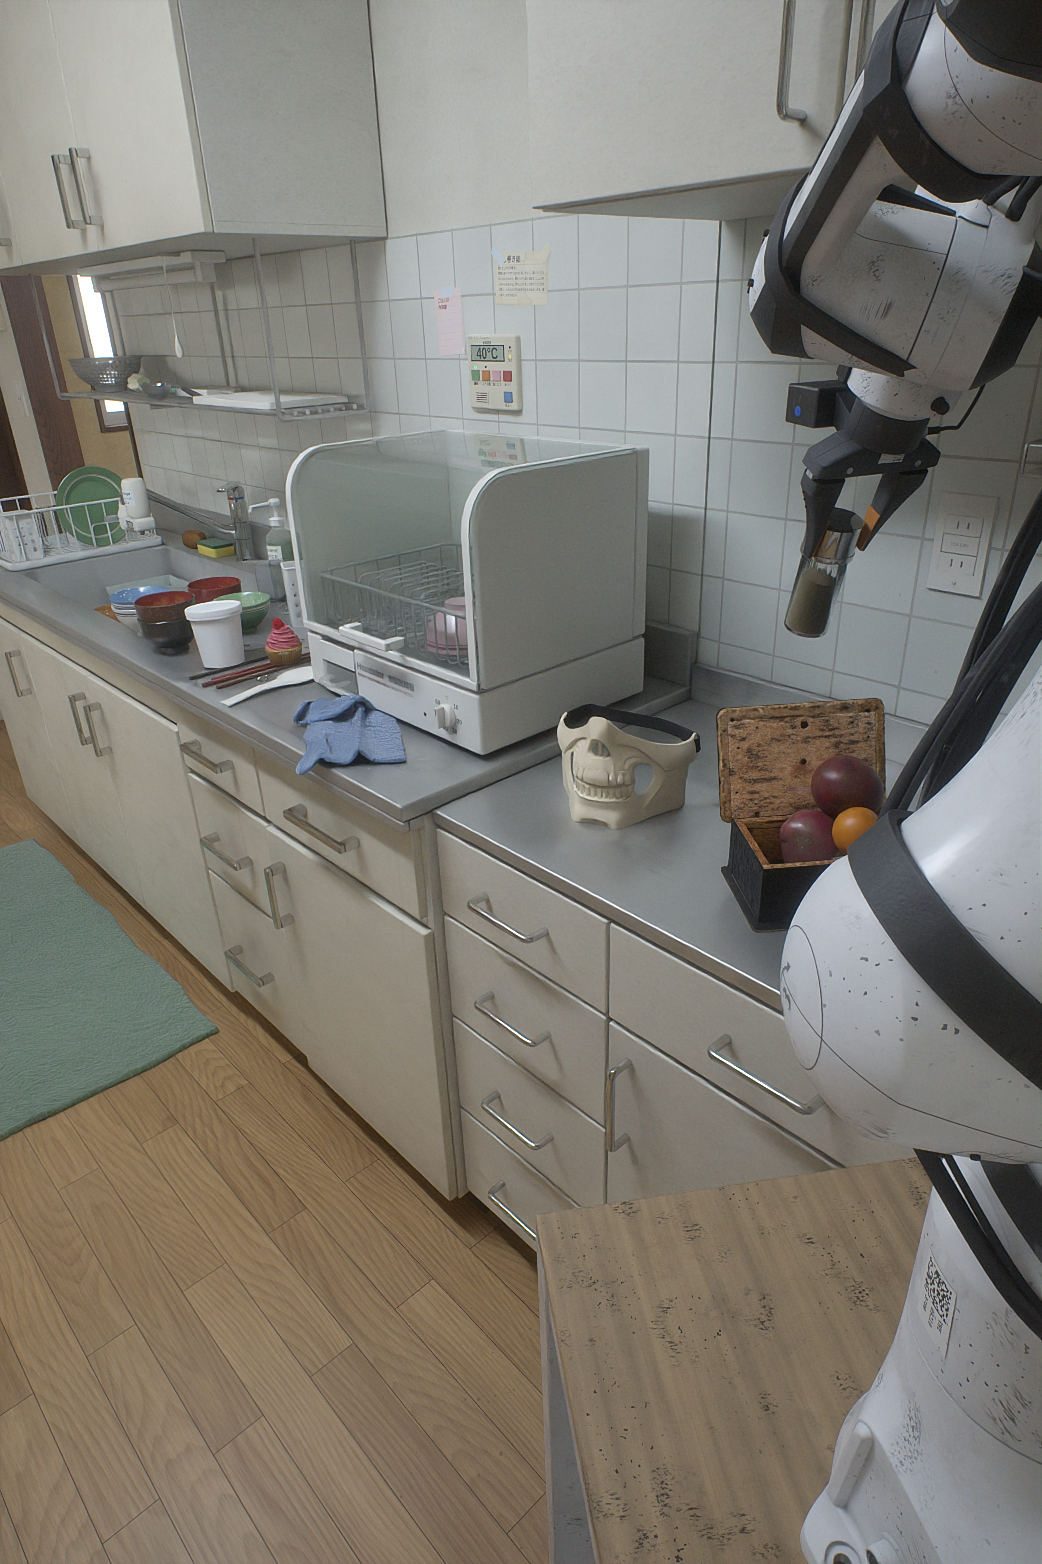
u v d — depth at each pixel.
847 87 0.763
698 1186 1.072
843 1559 0.456
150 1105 1.865
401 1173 1.696
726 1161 1.019
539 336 1.540
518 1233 1.457
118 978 2.216
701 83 0.851
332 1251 1.559
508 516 1.193
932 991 0.274
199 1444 1.297
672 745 1.158
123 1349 1.421
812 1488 0.486
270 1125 1.808
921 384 0.702
